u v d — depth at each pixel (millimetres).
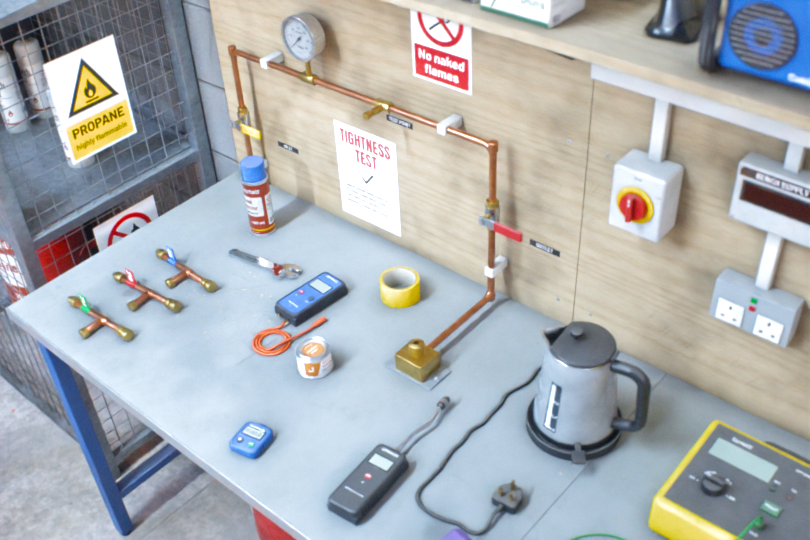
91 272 2193
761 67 1172
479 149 1869
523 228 1905
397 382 1862
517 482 1652
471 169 1915
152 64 2581
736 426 1727
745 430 1718
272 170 2414
